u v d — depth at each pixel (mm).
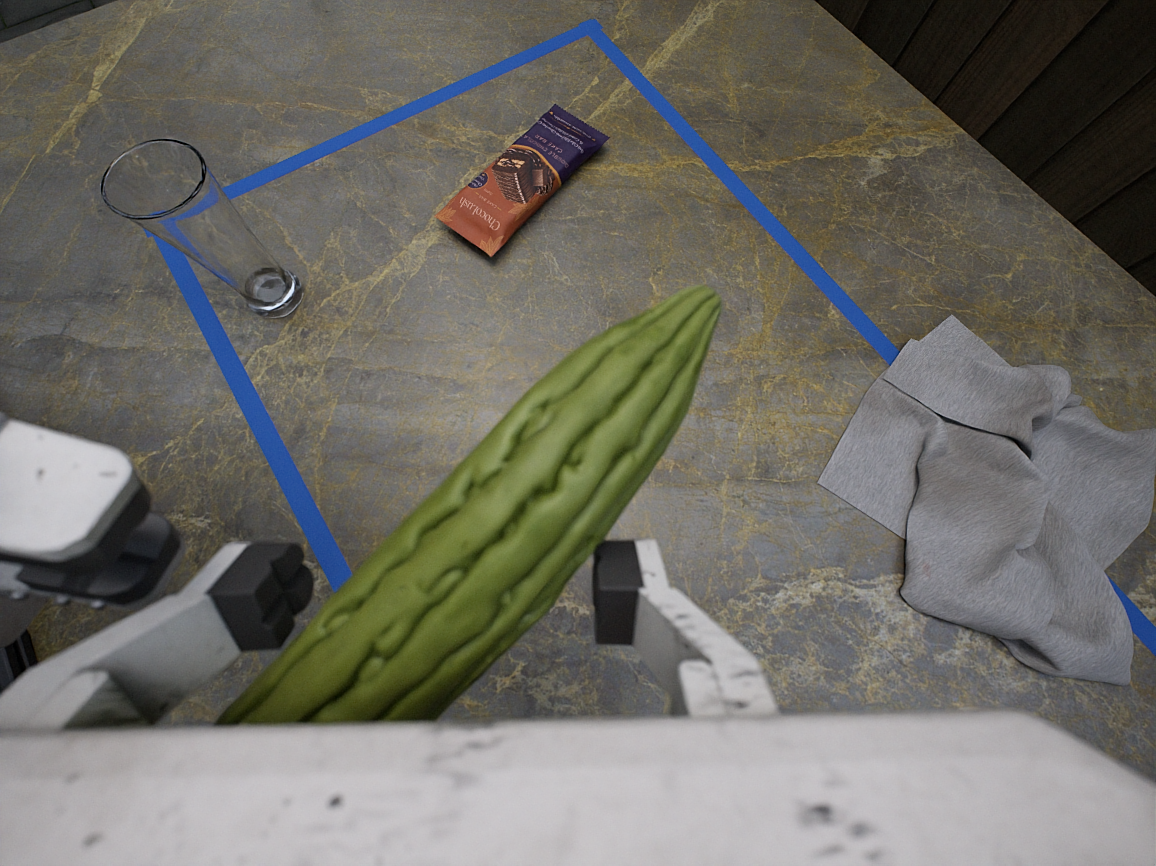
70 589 86
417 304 447
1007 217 487
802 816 50
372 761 55
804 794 52
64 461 70
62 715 66
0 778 53
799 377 431
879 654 365
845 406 424
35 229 465
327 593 372
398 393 421
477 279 456
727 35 557
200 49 539
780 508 396
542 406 92
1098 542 391
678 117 519
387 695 85
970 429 404
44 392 417
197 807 50
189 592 89
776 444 412
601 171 496
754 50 551
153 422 410
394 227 472
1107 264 472
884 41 753
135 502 78
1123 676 351
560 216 479
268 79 527
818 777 54
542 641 364
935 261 470
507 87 529
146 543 93
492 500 84
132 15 553
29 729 65
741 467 406
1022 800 52
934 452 399
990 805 51
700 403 423
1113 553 388
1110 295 461
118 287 448
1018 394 394
